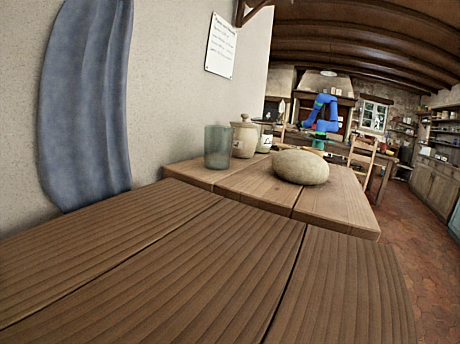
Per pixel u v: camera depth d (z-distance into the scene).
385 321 0.091
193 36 0.427
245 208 0.287
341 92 3.917
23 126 0.132
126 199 0.255
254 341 0.091
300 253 0.193
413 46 1.505
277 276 0.158
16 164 0.129
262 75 0.924
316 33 2.334
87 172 0.226
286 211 0.313
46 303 0.056
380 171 3.903
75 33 0.137
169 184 0.338
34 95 0.137
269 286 0.145
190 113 0.520
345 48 2.575
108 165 0.261
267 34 0.850
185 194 0.307
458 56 0.938
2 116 0.086
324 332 0.095
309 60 3.744
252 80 0.833
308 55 3.224
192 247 0.185
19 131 0.126
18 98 0.108
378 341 0.074
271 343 0.090
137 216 0.219
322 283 0.148
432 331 0.356
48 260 0.096
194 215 0.249
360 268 0.164
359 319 0.101
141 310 0.098
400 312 0.094
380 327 0.087
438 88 2.270
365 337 0.082
